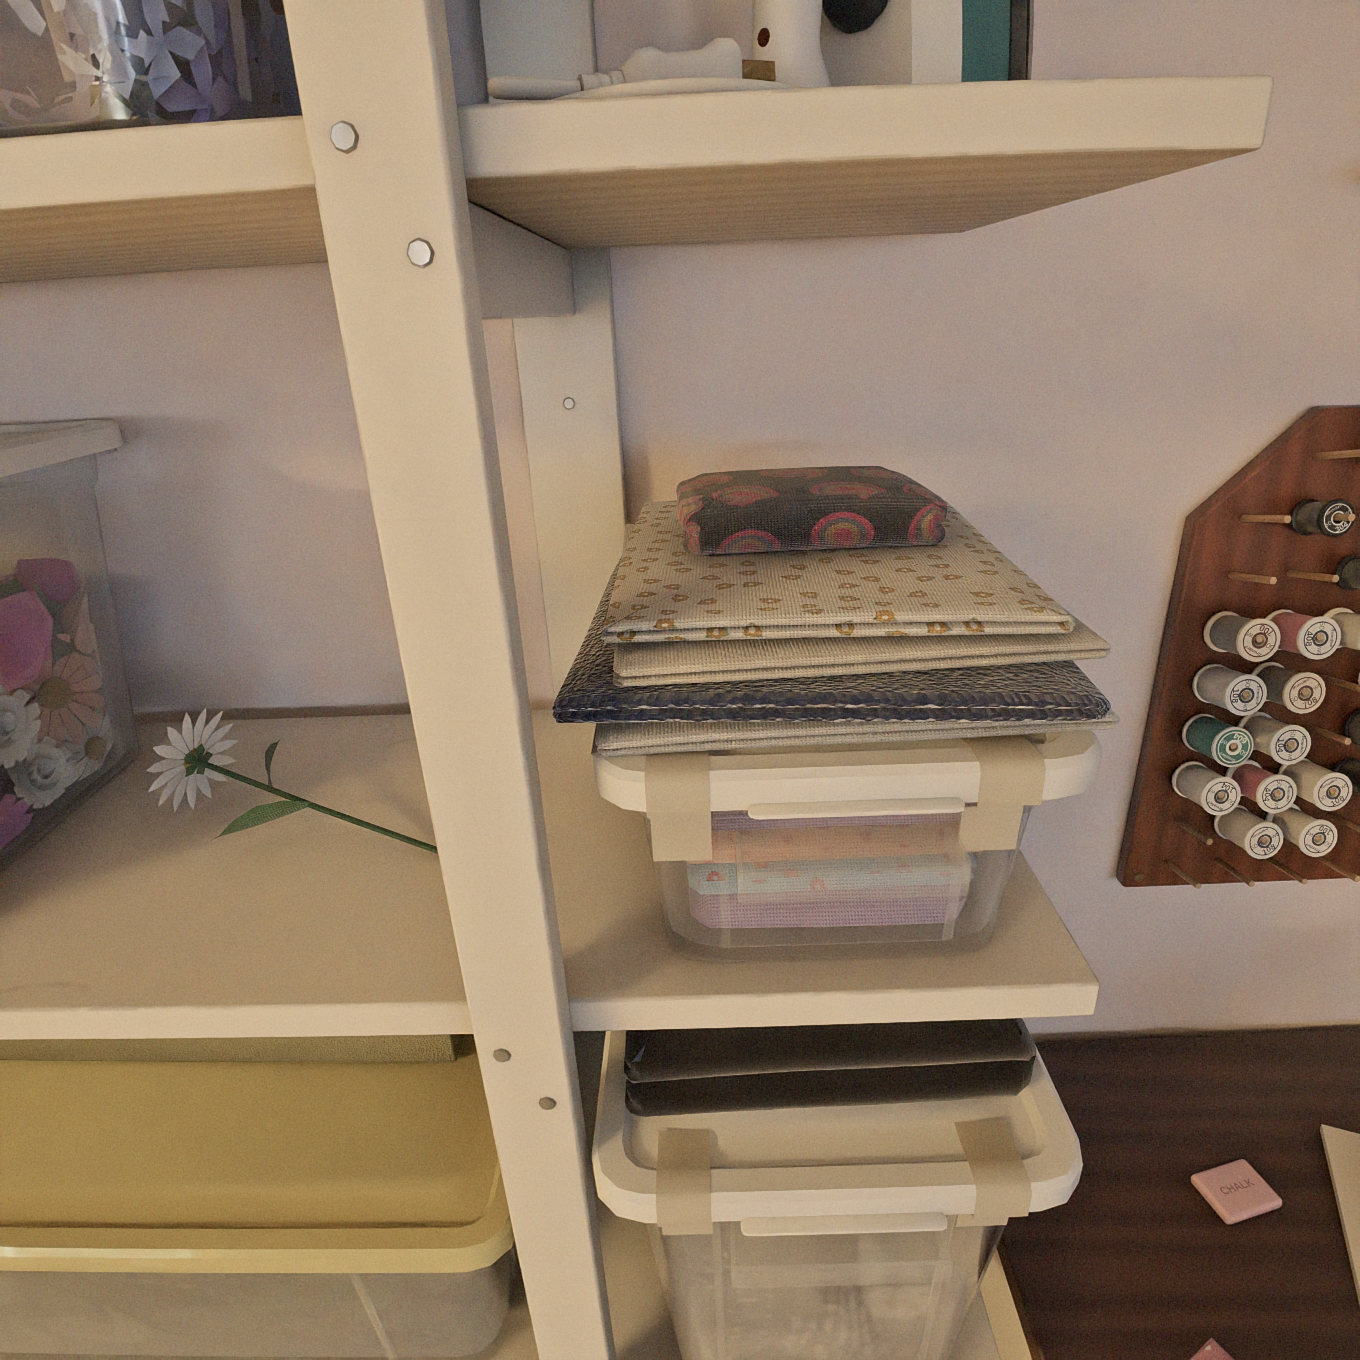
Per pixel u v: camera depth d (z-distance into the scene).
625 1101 0.403
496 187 0.260
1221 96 0.233
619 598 0.359
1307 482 0.575
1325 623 0.570
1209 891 0.735
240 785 0.552
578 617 0.613
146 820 0.516
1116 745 0.677
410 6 0.210
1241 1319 0.561
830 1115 0.402
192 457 0.588
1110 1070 0.755
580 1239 0.402
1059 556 0.615
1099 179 0.293
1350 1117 0.697
